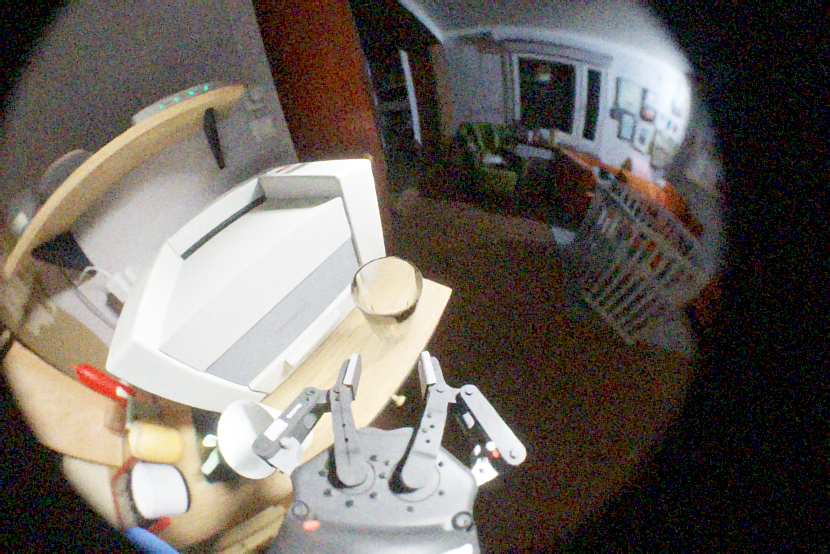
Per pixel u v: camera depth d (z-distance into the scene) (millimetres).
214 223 285
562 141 997
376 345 225
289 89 481
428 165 2910
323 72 400
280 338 174
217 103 206
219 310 112
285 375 184
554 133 985
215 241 249
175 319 93
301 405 71
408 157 2802
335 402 75
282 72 438
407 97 2094
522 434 213
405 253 1364
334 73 392
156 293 109
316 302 208
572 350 347
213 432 103
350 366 110
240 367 135
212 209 275
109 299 144
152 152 192
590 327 343
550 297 649
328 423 141
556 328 497
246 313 134
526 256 962
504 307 767
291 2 224
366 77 379
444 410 57
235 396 126
